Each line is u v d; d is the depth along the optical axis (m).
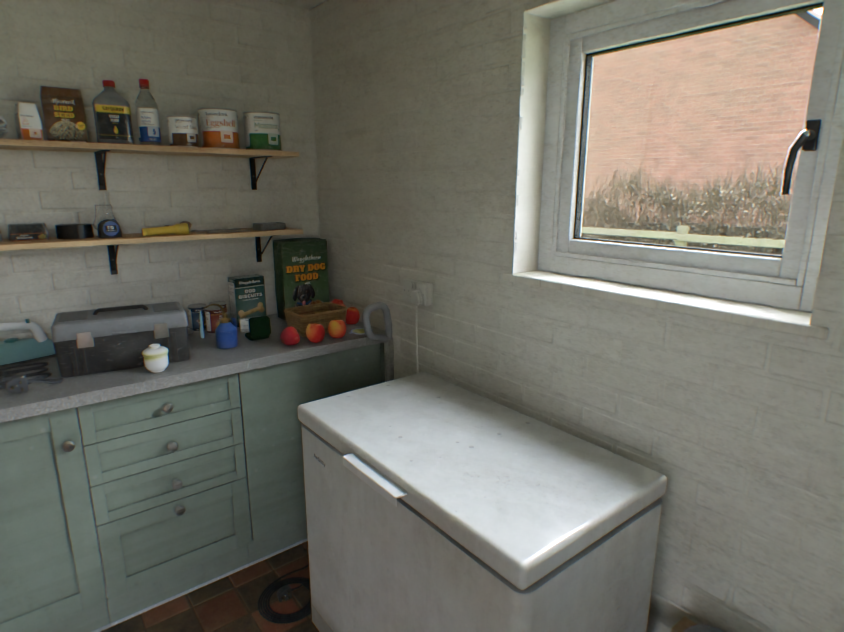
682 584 1.380
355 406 1.657
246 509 2.054
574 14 1.510
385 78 2.060
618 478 1.252
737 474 1.228
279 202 2.510
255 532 2.097
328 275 2.658
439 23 1.780
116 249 1.999
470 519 1.097
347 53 2.239
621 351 1.422
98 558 1.752
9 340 1.848
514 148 1.608
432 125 1.887
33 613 1.663
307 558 2.228
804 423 1.107
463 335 1.915
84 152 2.002
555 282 1.542
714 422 1.254
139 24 2.034
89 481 1.692
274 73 2.382
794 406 1.116
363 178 2.283
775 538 1.185
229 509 2.018
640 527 1.222
